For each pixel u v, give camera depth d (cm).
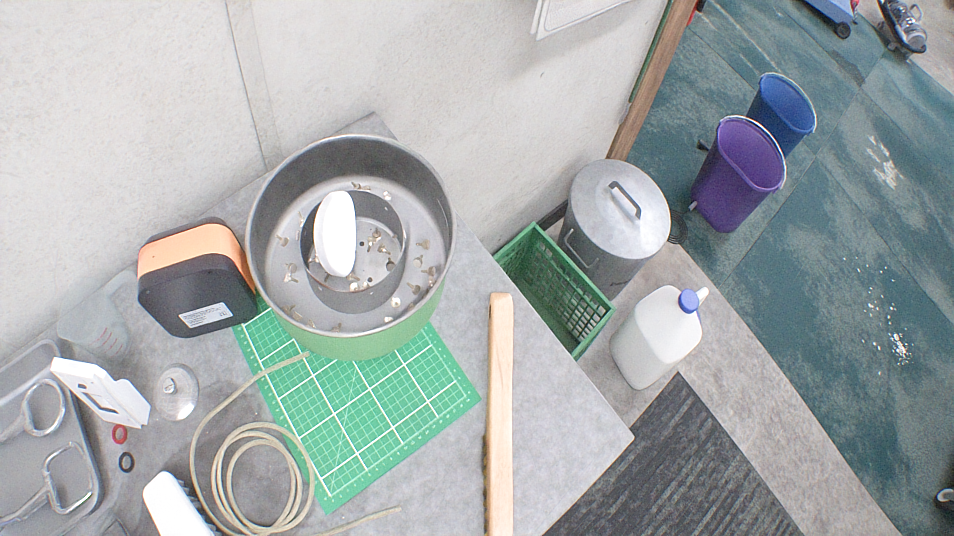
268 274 62.8
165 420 52.7
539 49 98.6
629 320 145.8
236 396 55.4
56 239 48.5
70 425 49.4
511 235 162.4
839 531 136.7
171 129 53.5
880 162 236.1
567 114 128.9
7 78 34.2
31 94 36.6
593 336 134.8
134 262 61.5
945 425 160.3
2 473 45.1
